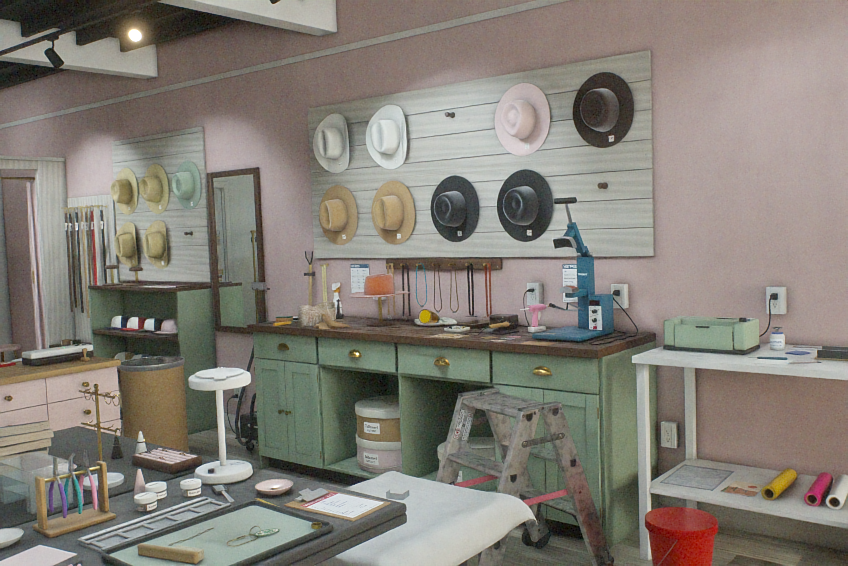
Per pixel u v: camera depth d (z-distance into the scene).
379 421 4.687
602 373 3.705
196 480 1.900
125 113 6.940
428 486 2.459
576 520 3.512
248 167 6.002
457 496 2.364
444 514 2.218
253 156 5.958
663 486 3.634
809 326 3.685
